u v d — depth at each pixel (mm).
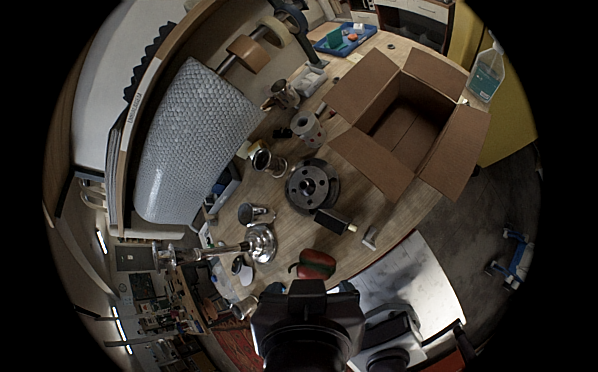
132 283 2102
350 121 242
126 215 268
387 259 380
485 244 426
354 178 329
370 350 196
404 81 218
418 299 281
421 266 312
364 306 374
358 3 739
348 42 384
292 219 393
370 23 871
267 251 396
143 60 98
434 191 226
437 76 144
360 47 359
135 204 280
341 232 230
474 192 581
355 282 414
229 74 343
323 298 90
